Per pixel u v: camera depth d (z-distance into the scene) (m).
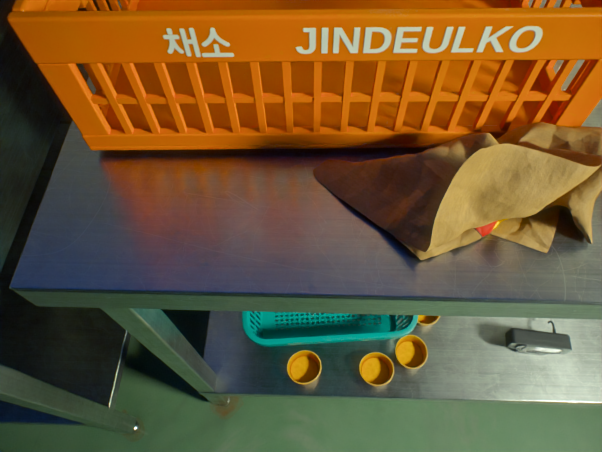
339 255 0.413
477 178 0.364
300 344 0.962
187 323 1.307
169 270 0.405
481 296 0.393
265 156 0.469
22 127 0.736
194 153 0.471
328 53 0.360
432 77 0.504
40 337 1.073
